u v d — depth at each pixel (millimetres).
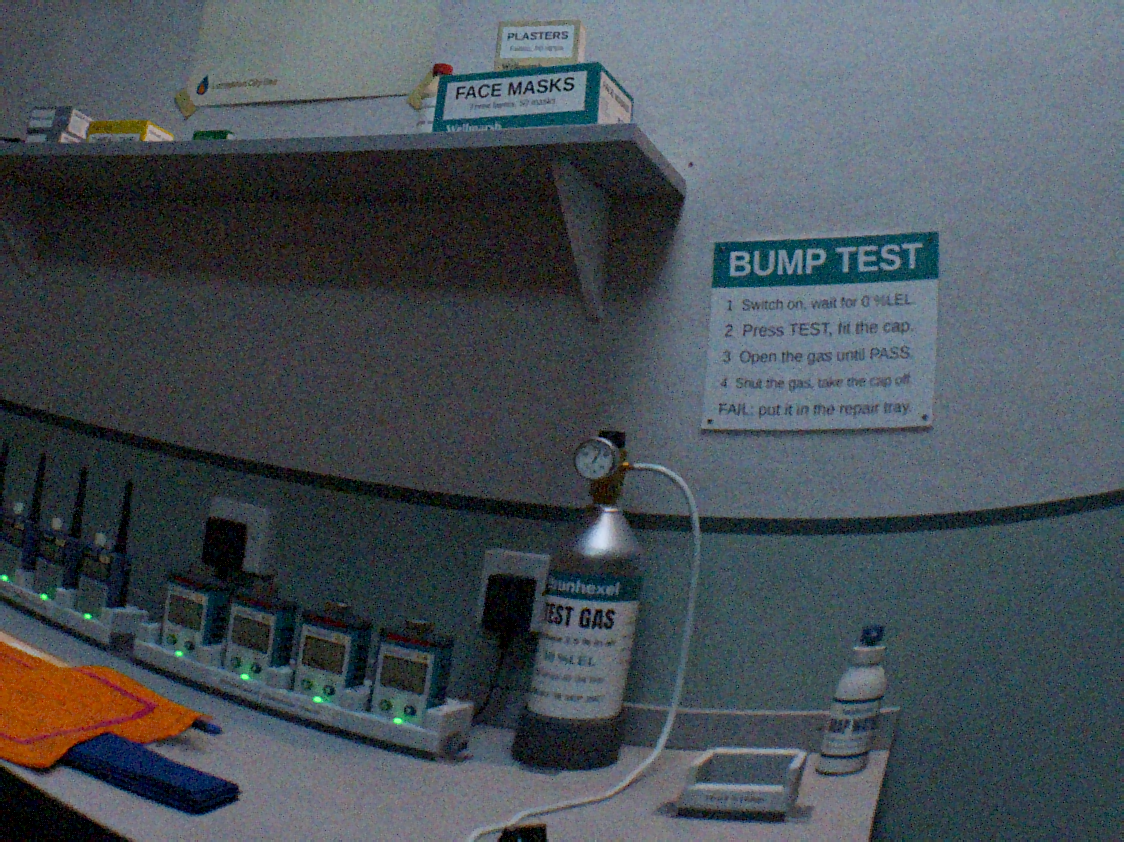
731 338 987
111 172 1332
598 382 1034
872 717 646
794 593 832
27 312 1466
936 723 678
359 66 1373
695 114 1122
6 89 1730
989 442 811
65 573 1003
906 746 679
